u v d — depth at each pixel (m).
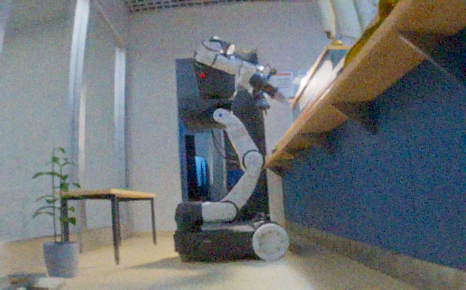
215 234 1.803
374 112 1.172
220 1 3.920
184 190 5.523
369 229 1.274
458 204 0.687
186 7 3.896
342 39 3.808
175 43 3.838
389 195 1.087
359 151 1.355
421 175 0.867
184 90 6.874
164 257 2.078
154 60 3.809
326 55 1.685
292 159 2.851
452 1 0.501
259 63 3.789
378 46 0.721
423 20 0.585
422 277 0.857
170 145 3.658
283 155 2.596
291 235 2.856
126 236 3.418
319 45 3.820
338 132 1.617
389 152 1.073
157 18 3.895
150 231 3.516
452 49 0.634
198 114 2.057
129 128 3.692
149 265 1.793
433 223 0.803
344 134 1.531
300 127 1.619
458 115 0.672
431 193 0.814
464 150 0.658
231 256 1.988
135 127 3.693
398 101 0.977
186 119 6.782
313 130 1.692
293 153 2.295
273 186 3.582
